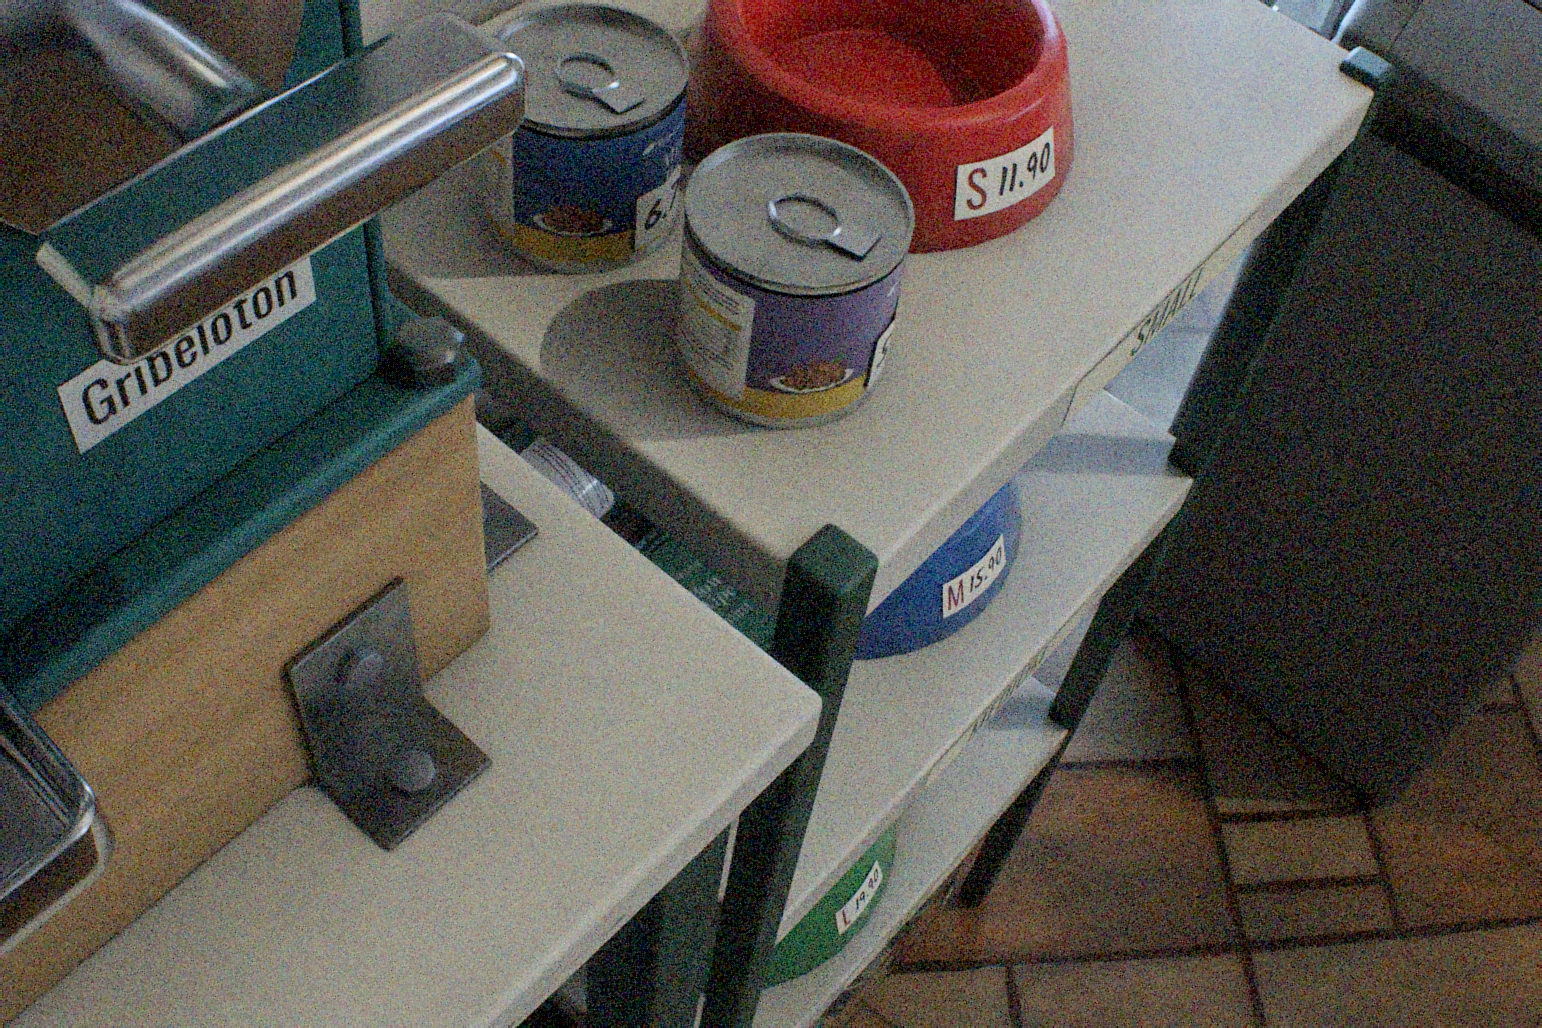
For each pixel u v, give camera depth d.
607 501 0.718
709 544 0.460
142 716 0.281
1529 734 1.421
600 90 0.469
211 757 0.308
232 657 0.294
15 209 0.200
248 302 0.255
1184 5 0.639
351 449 0.286
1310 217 0.676
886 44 0.584
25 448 0.232
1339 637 1.268
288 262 0.183
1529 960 1.270
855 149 0.460
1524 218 0.937
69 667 0.253
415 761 0.348
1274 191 0.570
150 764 0.292
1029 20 0.543
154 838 0.308
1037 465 0.814
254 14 0.213
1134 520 0.798
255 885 0.331
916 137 0.496
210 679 0.292
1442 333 1.038
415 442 0.303
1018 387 0.489
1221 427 0.788
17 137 0.192
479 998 0.321
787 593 0.443
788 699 0.375
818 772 0.528
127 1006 0.310
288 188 0.178
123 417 0.246
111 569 0.264
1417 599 1.183
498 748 0.359
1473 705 1.208
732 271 0.425
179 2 0.199
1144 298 0.520
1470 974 1.258
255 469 0.280
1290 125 0.593
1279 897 1.293
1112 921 1.267
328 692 0.326
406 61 0.193
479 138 0.198
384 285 0.282
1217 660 1.397
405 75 0.192
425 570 0.334
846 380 0.459
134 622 0.260
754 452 0.461
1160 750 1.375
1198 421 0.794
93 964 0.315
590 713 0.368
